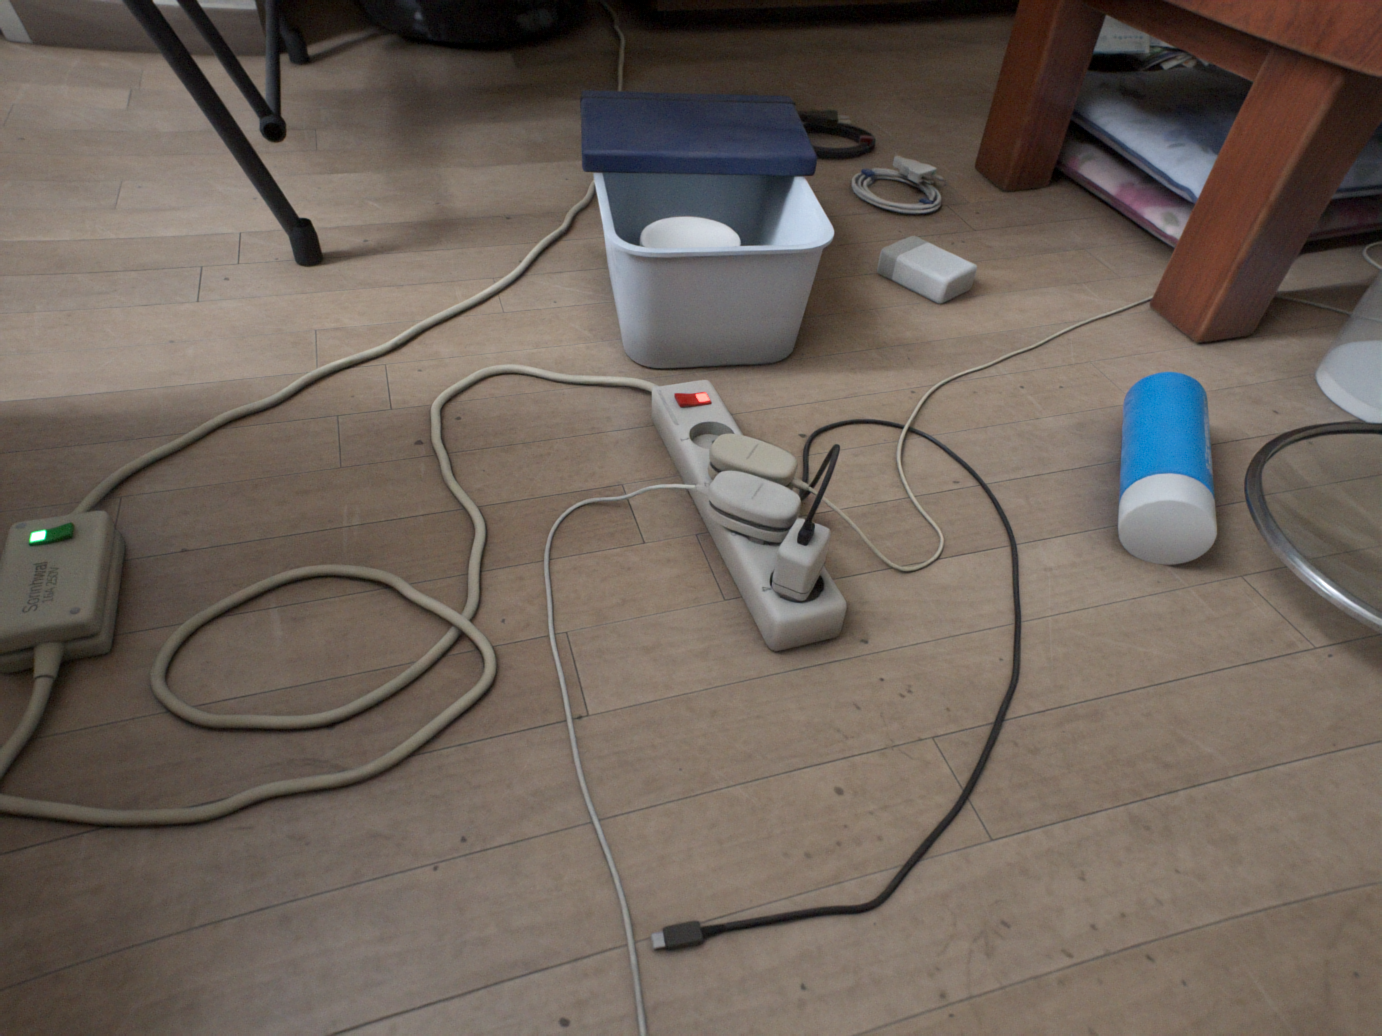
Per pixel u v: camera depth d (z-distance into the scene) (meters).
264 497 0.750
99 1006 0.478
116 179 1.141
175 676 0.620
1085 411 0.906
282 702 0.609
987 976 0.507
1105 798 0.592
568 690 0.627
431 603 0.656
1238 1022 0.502
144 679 0.617
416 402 0.856
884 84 1.579
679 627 0.674
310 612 0.666
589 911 0.519
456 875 0.530
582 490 0.779
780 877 0.540
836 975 0.502
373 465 0.787
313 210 1.121
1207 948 0.528
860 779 0.590
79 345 0.887
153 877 0.522
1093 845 0.568
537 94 1.453
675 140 0.942
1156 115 1.221
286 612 0.664
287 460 0.785
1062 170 1.311
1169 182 1.129
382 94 1.409
